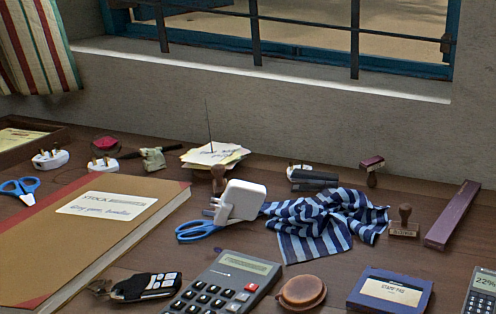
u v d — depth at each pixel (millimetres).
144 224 710
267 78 959
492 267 730
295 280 631
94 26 1125
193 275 644
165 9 1285
